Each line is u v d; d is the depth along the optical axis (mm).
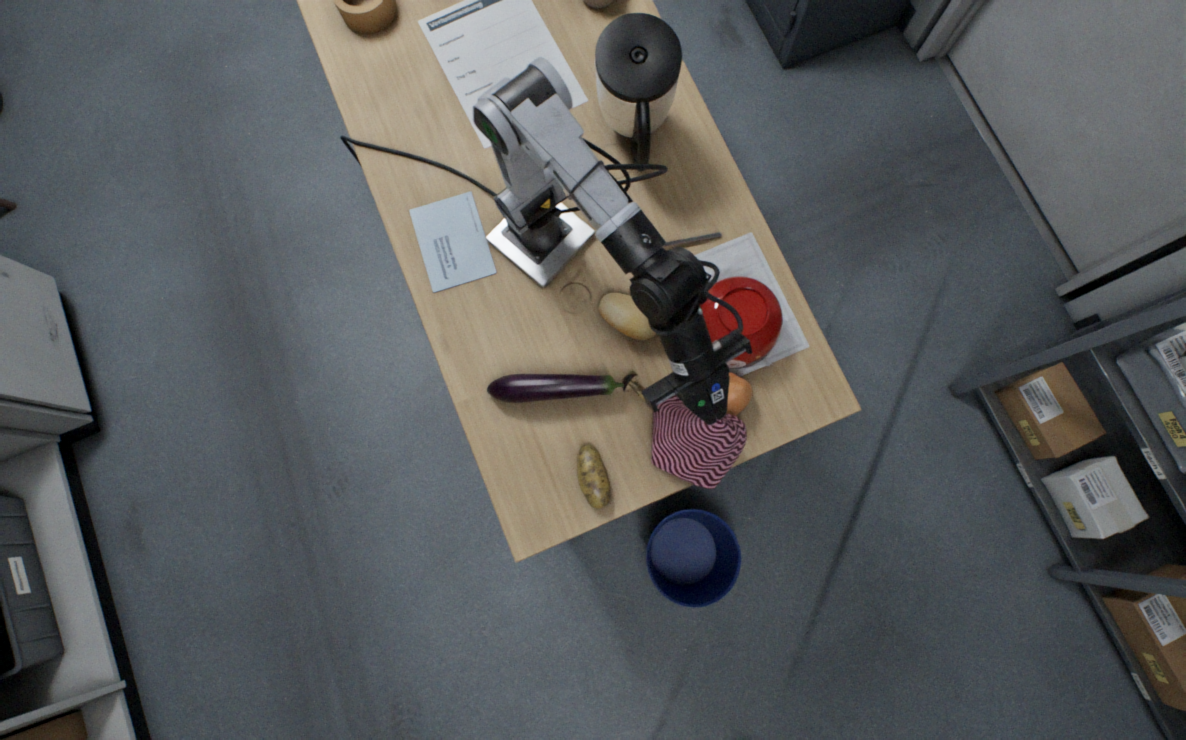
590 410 1064
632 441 1054
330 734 1777
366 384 1967
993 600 1850
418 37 1199
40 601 1703
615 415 1062
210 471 1915
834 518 1893
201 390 1963
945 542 1881
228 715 1785
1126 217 1806
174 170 2104
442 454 1927
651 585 1855
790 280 1108
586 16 1208
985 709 1793
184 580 1855
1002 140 2111
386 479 1912
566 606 1844
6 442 1719
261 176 2100
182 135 2128
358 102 1172
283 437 1935
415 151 1154
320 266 2041
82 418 1817
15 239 2056
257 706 1790
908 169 2111
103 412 1949
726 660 1817
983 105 2127
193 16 2216
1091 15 1672
